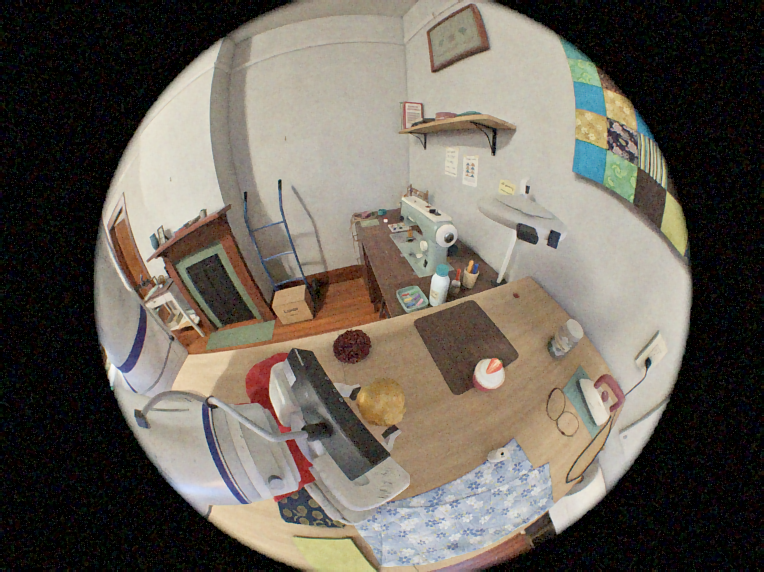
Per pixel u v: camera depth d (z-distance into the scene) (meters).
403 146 1.301
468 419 0.274
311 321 1.559
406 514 0.131
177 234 0.655
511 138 0.463
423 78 0.710
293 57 0.457
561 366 0.312
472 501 0.135
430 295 0.632
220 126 0.557
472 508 0.121
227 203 0.900
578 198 0.317
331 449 0.092
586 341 0.342
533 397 0.277
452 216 1.059
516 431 0.230
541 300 0.498
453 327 0.447
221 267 1.120
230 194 0.928
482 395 0.309
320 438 0.090
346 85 0.819
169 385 0.125
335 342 0.411
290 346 0.414
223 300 1.295
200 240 0.869
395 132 1.202
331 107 0.923
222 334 1.368
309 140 1.053
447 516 0.118
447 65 0.476
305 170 1.200
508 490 0.131
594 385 0.200
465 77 0.452
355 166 1.314
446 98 0.658
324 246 1.684
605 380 0.169
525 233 0.188
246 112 0.661
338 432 0.095
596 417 0.151
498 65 0.262
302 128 0.966
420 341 0.426
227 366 0.342
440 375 0.356
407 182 1.530
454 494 0.156
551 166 0.365
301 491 0.147
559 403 0.243
